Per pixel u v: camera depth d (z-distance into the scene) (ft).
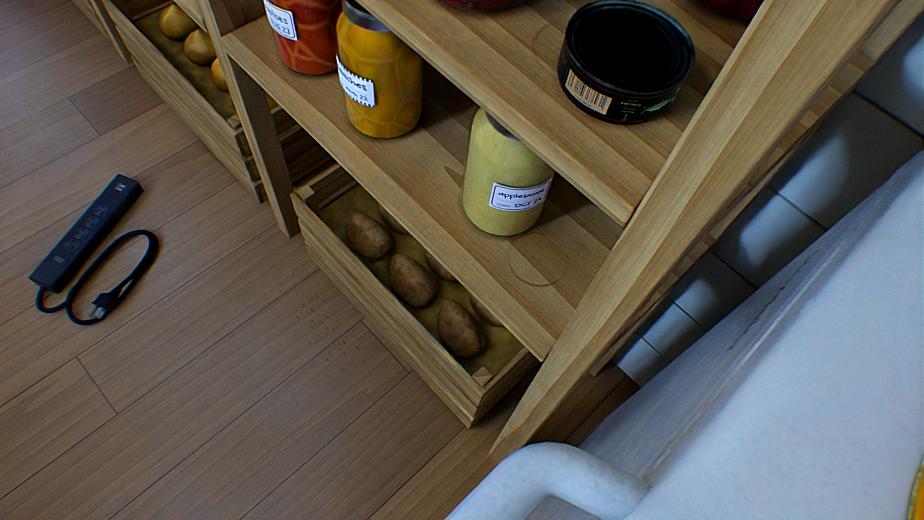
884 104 1.706
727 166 0.985
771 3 0.777
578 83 1.279
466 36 1.410
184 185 4.160
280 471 3.348
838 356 0.849
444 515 3.316
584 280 2.141
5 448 3.281
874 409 0.816
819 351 0.853
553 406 2.238
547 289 2.111
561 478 0.797
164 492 3.248
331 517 3.262
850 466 0.776
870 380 0.836
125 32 3.998
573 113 1.326
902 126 1.706
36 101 4.383
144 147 4.278
